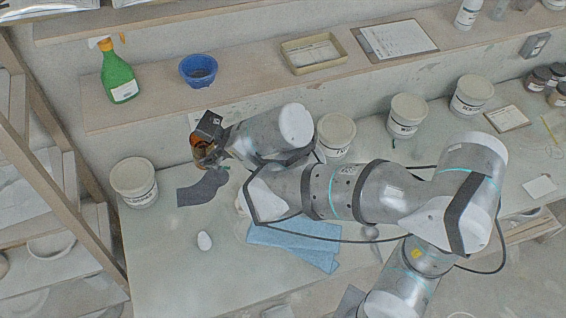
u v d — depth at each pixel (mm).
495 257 2357
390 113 1642
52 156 1257
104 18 832
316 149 919
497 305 2196
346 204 687
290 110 857
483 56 1707
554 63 1849
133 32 1078
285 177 788
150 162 1403
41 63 1057
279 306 1882
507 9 1384
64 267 1381
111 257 1383
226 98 1097
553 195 1548
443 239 600
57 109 1187
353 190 675
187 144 1507
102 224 1478
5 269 1333
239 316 1886
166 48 1151
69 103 1185
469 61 1701
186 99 1089
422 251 784
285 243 1375
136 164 1398
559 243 2422
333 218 738
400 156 1630
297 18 1225
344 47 1237
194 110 1082
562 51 1891
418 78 1672
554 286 2268
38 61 1050
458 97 1704
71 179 1211
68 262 1392
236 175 1550
